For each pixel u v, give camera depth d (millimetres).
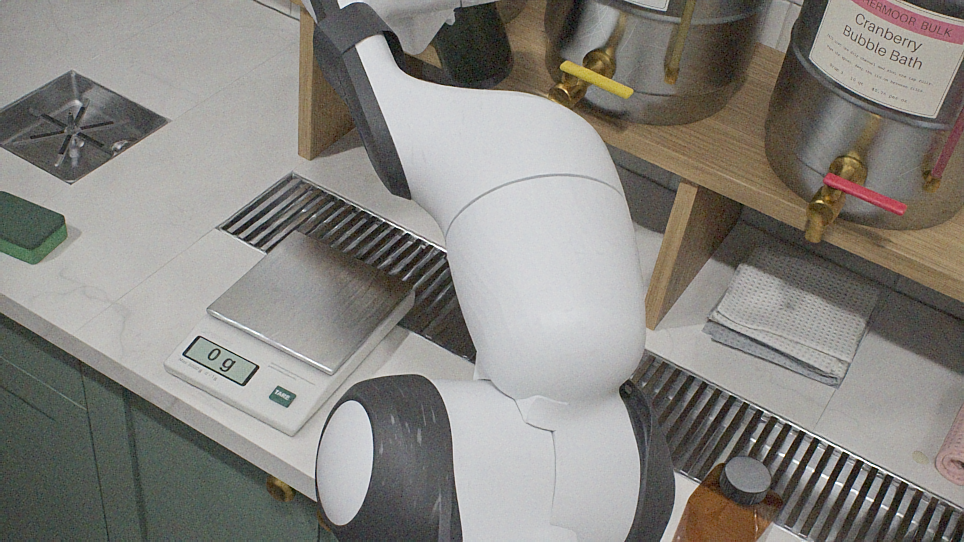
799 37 1096
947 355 1374
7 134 1512
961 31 972
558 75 1229
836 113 1067
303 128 1459
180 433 1324
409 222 1427
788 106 1120
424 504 621
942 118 1030
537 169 673
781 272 1383
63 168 1488
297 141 1514
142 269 1314
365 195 1453
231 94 1569
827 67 1057
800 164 1133
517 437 656
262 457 1168
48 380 1404
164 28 1662
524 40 1294
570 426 674
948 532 1237
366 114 740
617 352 646
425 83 740
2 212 1309
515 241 654
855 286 1379
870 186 1089
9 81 1531
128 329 1248
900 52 1001
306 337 1216
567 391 653
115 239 1344
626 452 692
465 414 651
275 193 1451
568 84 1111
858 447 1254
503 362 649
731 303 1335
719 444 1234
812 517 1180
